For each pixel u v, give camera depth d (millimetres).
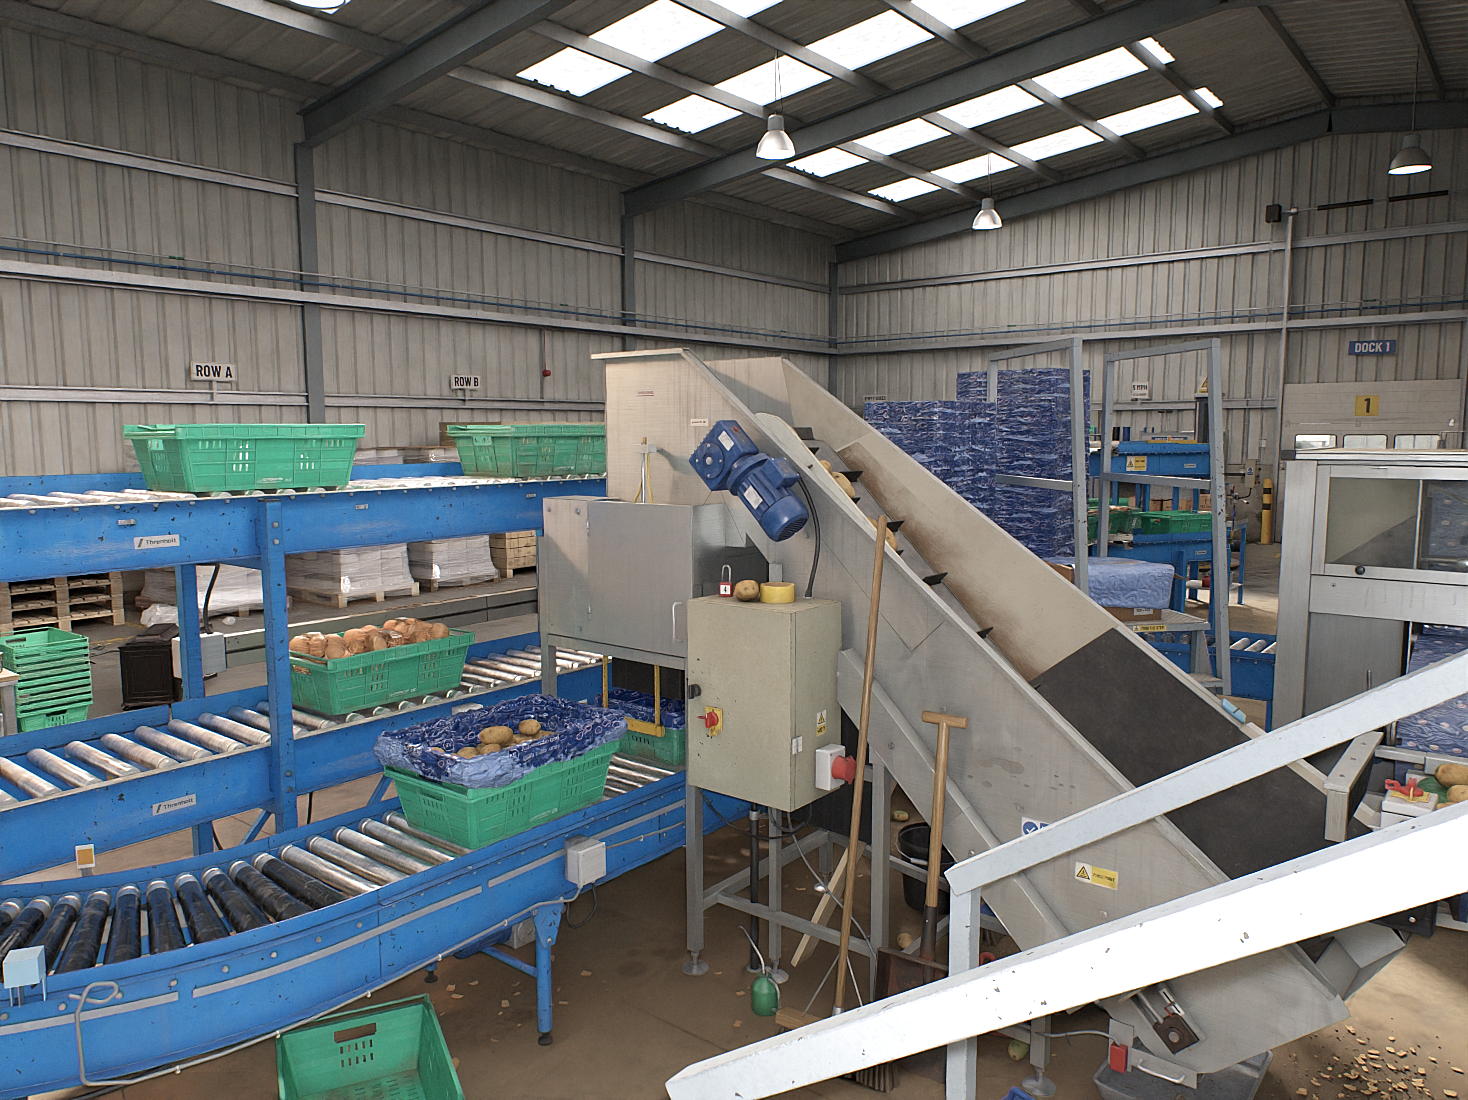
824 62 12210
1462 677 1311
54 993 2175
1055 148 16576
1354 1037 3049
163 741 3207
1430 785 2765
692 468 3450
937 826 2871
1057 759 2746
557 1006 3233
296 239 12191
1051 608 3443
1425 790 2729
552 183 15127
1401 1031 3078
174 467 3081
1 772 2946
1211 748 3265
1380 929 2460
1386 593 3947
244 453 3152
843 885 3393
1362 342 15399
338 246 12607
